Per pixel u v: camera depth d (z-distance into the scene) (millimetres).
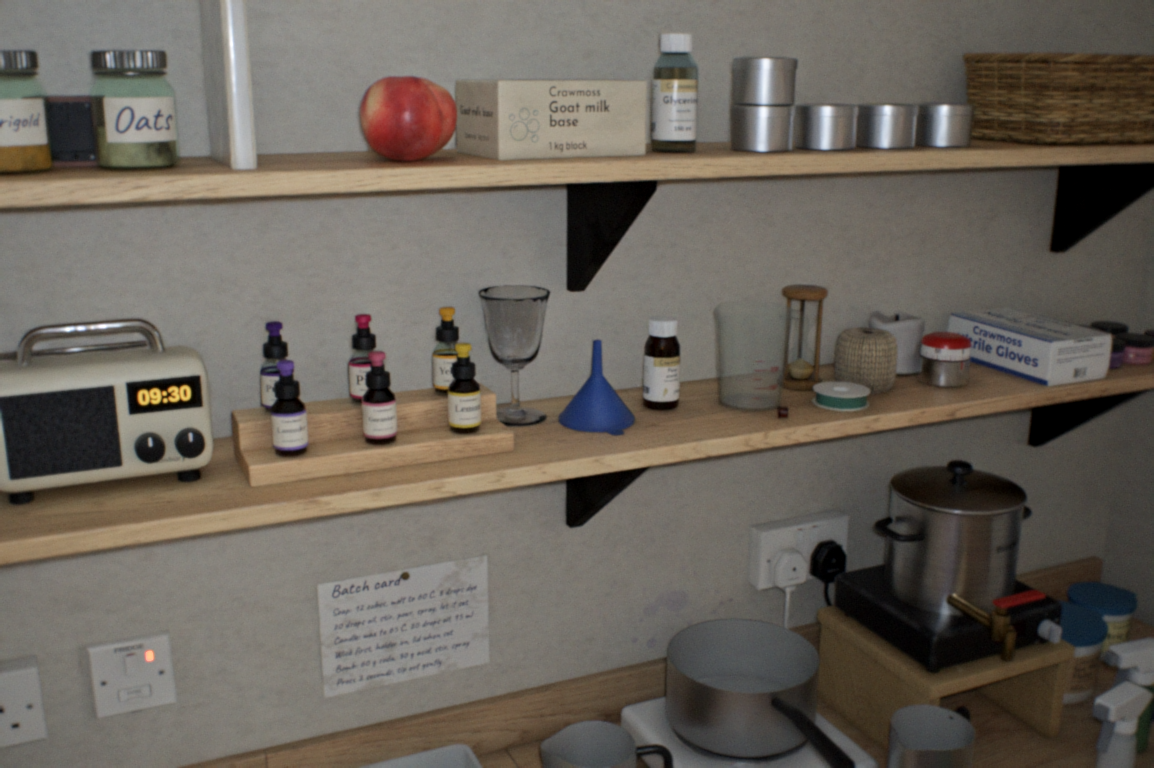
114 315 1167
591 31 1305
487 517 1404
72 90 1099
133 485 1096
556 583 1470
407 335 1304
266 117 1181
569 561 1470
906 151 1266
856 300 1559
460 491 1129
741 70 1223
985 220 1620
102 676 1239
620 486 1305
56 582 1208
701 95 1384
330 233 1238
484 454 1186
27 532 983
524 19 1269
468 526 1396
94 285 1151
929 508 1407
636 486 1484
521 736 1482
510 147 1111
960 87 1544
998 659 1437
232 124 999
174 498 1064
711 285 1456
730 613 1602
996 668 1416
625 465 1201
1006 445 1748
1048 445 1787
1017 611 1438
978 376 1499
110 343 1093
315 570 1327
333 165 1048
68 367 1037
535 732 1489
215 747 1330
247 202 1194
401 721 1410
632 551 1507
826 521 1590
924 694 1385
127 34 1107
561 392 1404
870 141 1306
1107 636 1685
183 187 952
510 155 1113
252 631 1313
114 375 1044
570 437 1245
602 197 1254
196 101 1149
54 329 1041
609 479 1316
